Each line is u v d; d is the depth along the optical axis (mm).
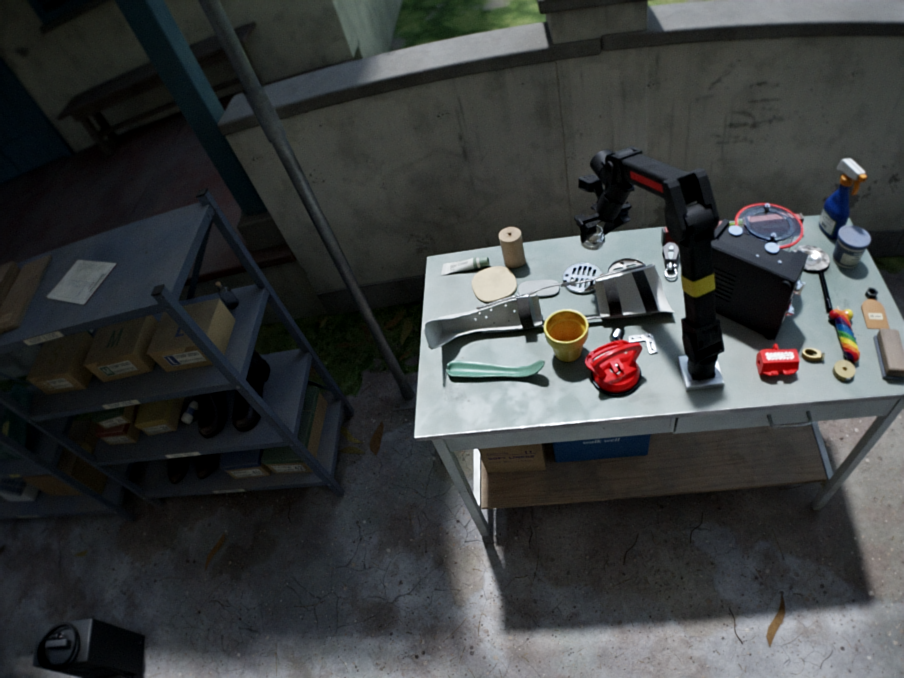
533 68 1639
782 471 1698
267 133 1290
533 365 1343
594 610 1803
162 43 1604
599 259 1499
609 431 1369
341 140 1881
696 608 1731
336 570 2065
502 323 1447
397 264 2420
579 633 1778
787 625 1637
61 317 1346
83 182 3383
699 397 1238
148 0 1478
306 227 2232
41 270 1483
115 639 1927
